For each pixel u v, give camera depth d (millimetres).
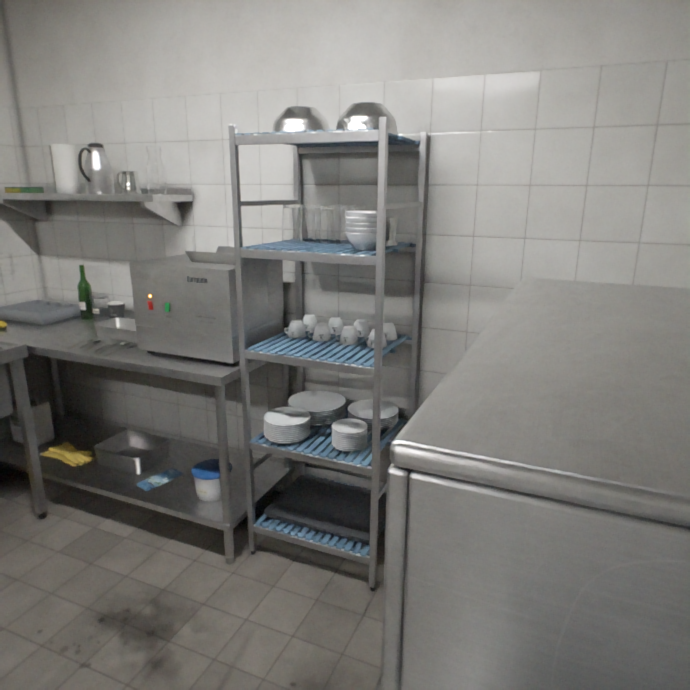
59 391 3366
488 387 358
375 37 2160
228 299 2122
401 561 295
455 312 2313
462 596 284
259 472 2750
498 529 266
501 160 2090
